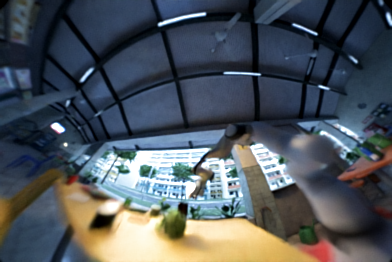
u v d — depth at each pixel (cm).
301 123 194.5
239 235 14.2
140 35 78.9
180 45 132.9
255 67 154.0
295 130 178.9
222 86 222.4
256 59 133.2
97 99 228.2
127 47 103.0
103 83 182.4
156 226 19.0
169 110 273.1
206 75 177.4
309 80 126.8
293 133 171.9
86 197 20.1
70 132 324.4
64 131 268.5
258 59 131.6
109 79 177.8
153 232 15.9
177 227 17.3
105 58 99.0
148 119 293.8
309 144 9.0
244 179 118.9
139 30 78.9
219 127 253.8
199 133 257.7
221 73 169.7
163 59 163.0
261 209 63.3
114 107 275.3
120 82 197.7
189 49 143.4
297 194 59.8
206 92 236.9
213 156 49.0
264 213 57.7
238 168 156.2
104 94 218.7
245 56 143.5
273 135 22.3
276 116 240.7
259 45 106.2
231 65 173.5
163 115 282.8
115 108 277.8
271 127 24.8
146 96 252.4
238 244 9.1
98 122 323.2
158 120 293.0
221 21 71.8
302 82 124.9
